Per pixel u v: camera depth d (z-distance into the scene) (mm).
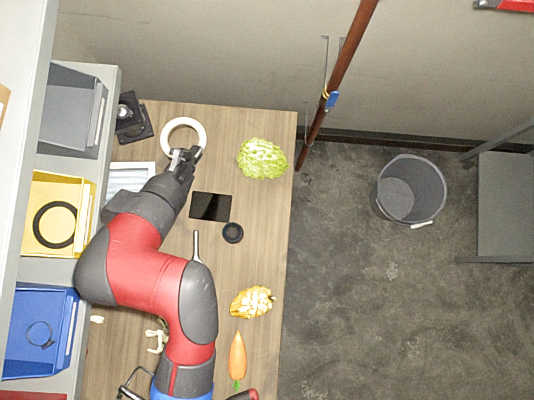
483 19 971
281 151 1015
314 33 1083
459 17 970
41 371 701
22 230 543
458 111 1513
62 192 792
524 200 1785
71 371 755
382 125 1717
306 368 1850
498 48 1086
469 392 1849
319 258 1913
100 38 1194
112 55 1292
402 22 1007
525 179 1797
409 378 1852
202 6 1005
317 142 1983
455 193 1962
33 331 759
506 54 1112
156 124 1074
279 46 1161
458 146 1902
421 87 1344
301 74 1319
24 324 760
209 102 1615
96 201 795
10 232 517
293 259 1910
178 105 1081
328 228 1931
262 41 1142
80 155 779
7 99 533
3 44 548
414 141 1887
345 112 1608
